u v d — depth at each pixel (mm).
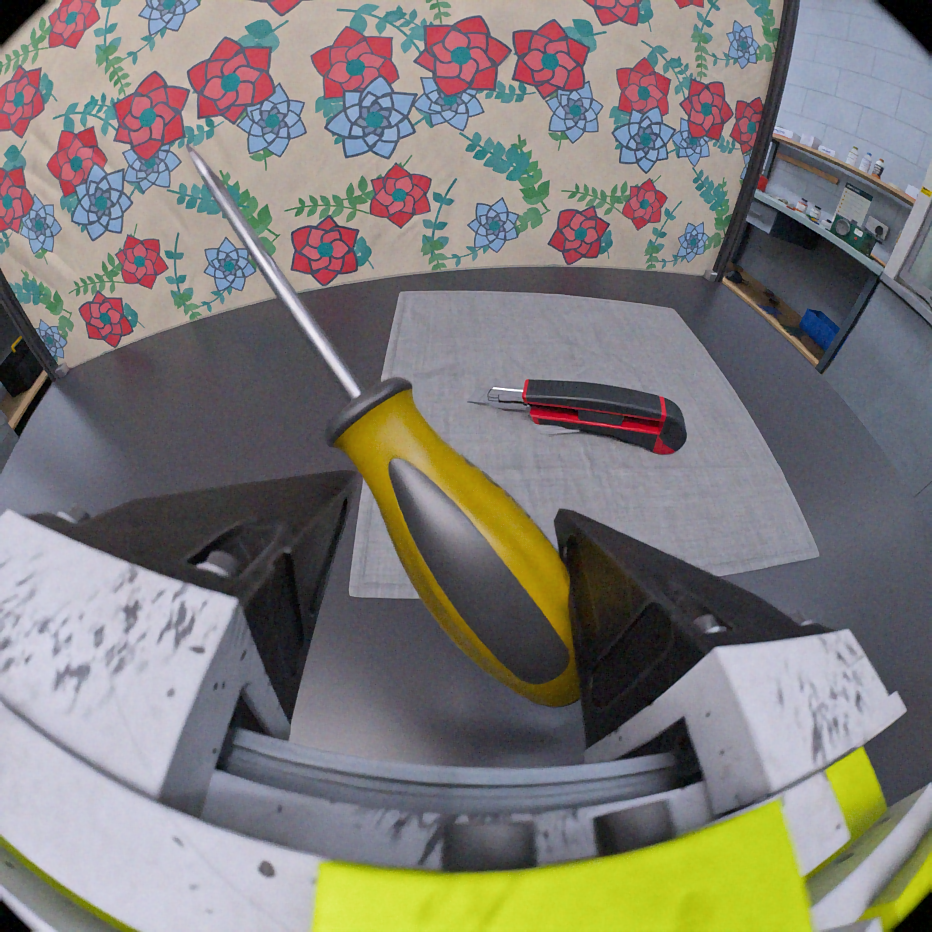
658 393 343
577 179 408
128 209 280
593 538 80
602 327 412
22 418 1473
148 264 350
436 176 382
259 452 292
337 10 182
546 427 305
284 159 316
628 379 352
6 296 245
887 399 929
